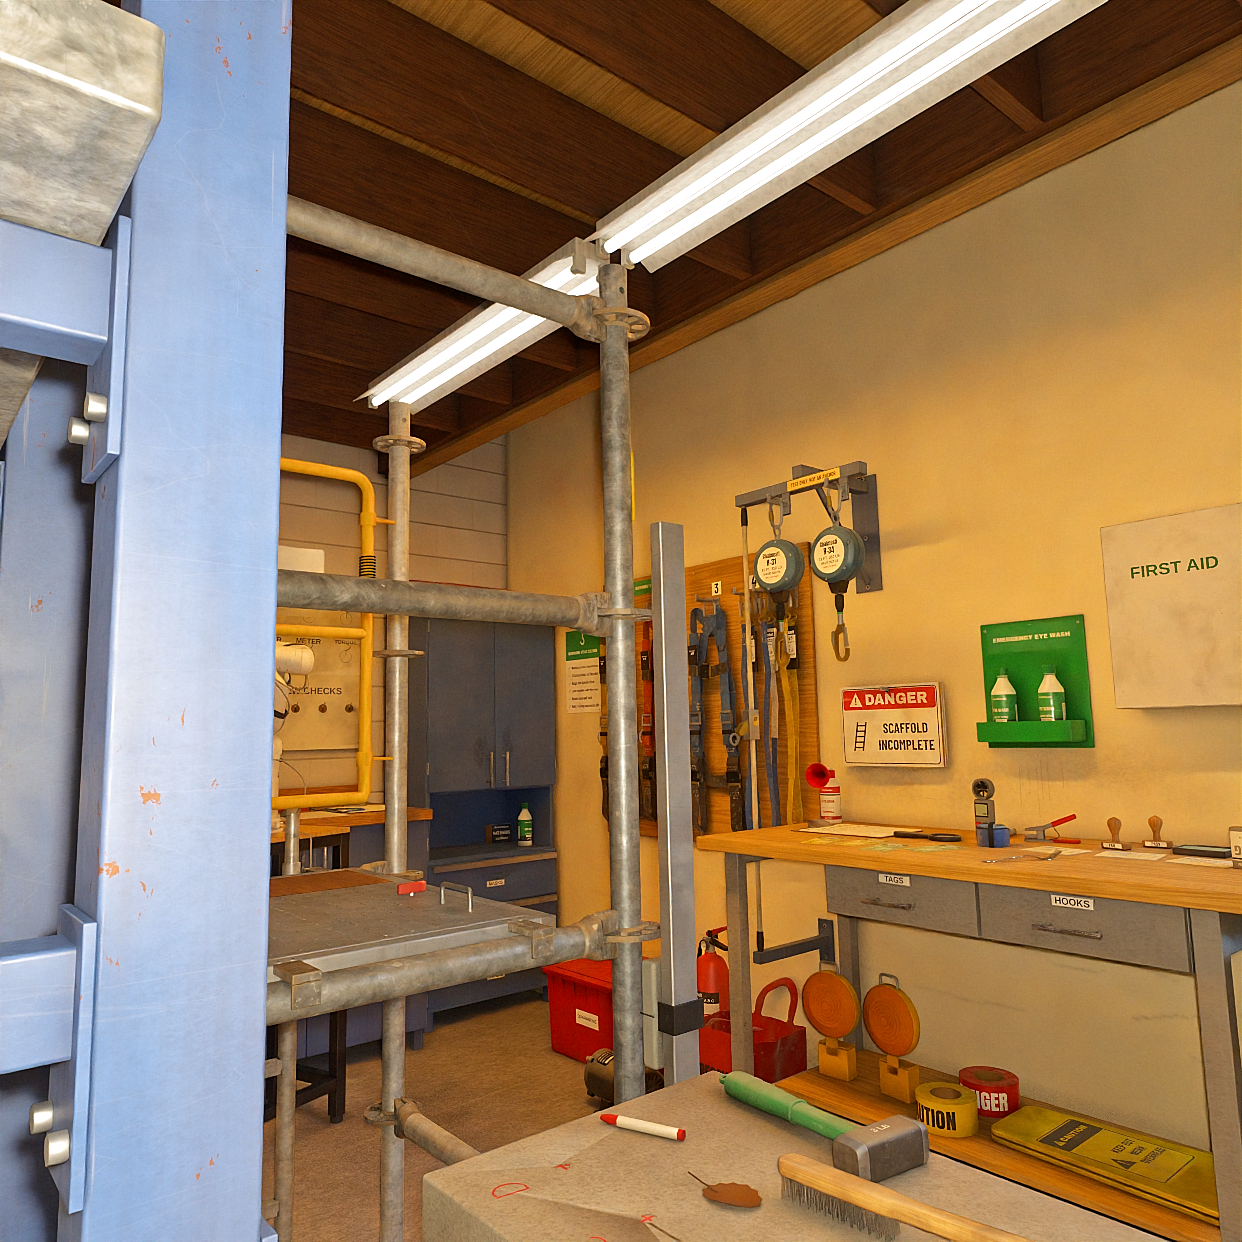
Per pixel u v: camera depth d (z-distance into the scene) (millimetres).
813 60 2057
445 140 1921
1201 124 2335
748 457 3478
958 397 2814
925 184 2118
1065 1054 2448
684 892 1335
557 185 2101
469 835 4407
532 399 3413
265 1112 2665
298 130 2140
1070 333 2560
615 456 1508
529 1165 984
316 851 3358
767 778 3281
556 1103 3006
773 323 3423
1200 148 2333
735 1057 2576
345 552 4188
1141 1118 2297
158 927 432
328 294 2579
